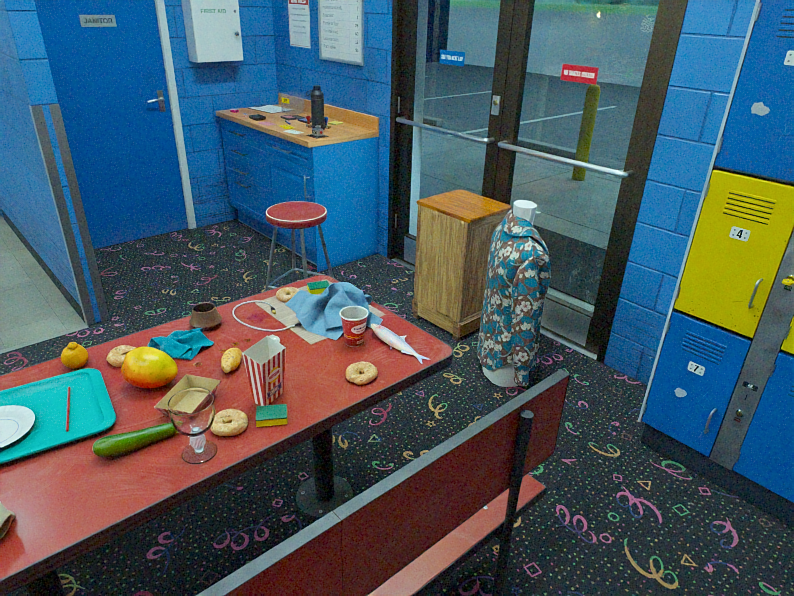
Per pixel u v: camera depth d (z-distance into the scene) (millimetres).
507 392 2881
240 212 4855
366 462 2425
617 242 2895
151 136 4267
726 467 2281
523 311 2582
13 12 2594
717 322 2140
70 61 3761
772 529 2171
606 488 2331
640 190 2687
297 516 2166
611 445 2557
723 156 1961
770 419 2097
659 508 2246
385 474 2367
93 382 1611
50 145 2878
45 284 3785
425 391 2870
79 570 1942
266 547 2042
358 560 1182
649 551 2069
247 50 4489
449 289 3214
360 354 1808
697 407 2298
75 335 3244
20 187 3706
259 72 4619
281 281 3916
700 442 2332
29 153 3144
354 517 1115
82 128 3949
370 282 3938
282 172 4025
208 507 2192
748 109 1865
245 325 1946
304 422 1515
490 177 3389
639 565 2017
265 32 4531
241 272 4024
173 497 1288
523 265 2528
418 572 1459
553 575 1973
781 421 2070
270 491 2271
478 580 1948
